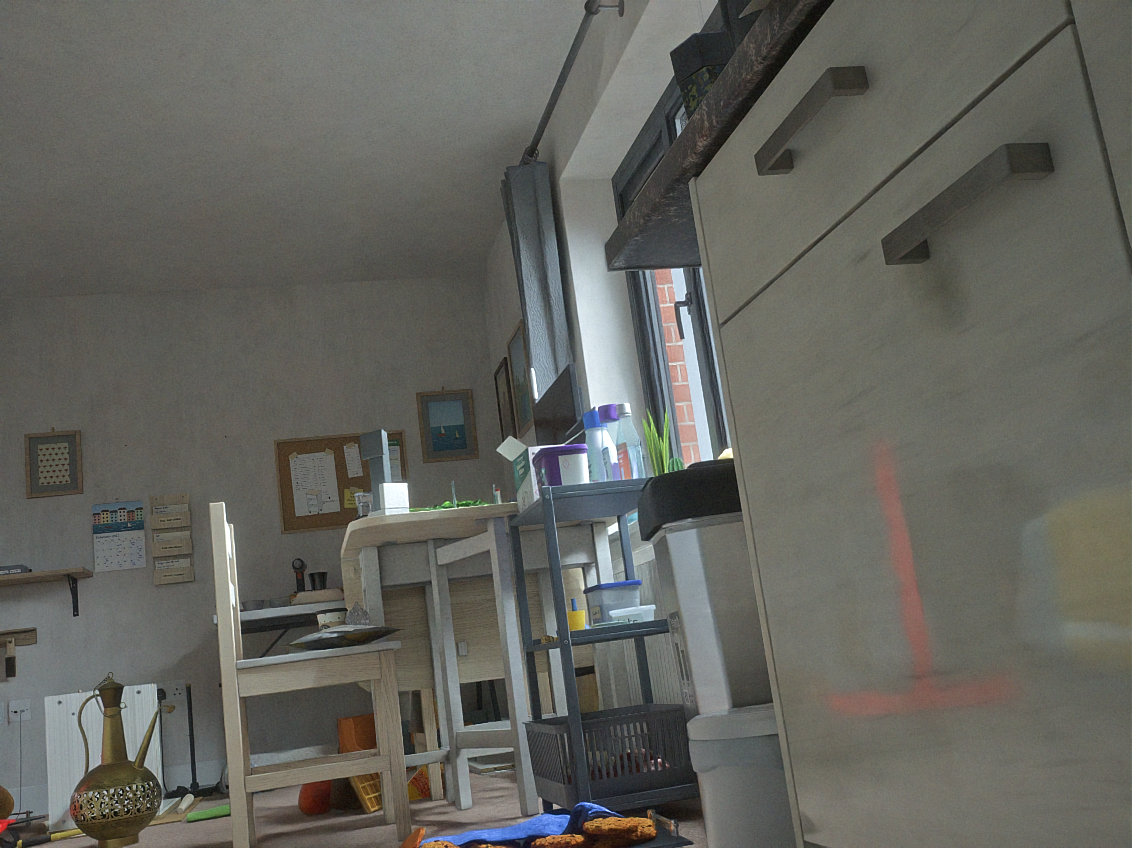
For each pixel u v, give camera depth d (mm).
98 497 5302
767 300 1138
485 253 5662
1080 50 688
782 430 1128
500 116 4278
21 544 5183
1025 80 733
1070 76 693
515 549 2798
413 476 5649
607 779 2360
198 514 5383
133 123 3973
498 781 3714
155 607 5248
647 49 3408
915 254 851
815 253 1031
